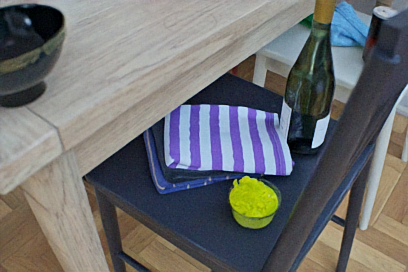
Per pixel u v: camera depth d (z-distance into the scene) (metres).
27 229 1.163
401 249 1.148
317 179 0.404
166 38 0.475
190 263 1.107
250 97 0.895
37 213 0.470
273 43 1.078
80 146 0.456
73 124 0.367
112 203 0.755
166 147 0.694
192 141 0.719
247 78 1.775
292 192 0.699
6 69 0.313
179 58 0.456
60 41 0.347
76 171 0.445
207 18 0.517
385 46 0.302
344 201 1.281
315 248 1.151
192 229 0.637
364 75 0.315
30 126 0.354
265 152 0.718
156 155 0.729
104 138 0.485
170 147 0.689
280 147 0.733
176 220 0.649
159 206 0.669
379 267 1.104
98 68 0.425
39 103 0.379
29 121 0.359
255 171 0.695
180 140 0.709
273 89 1.720
